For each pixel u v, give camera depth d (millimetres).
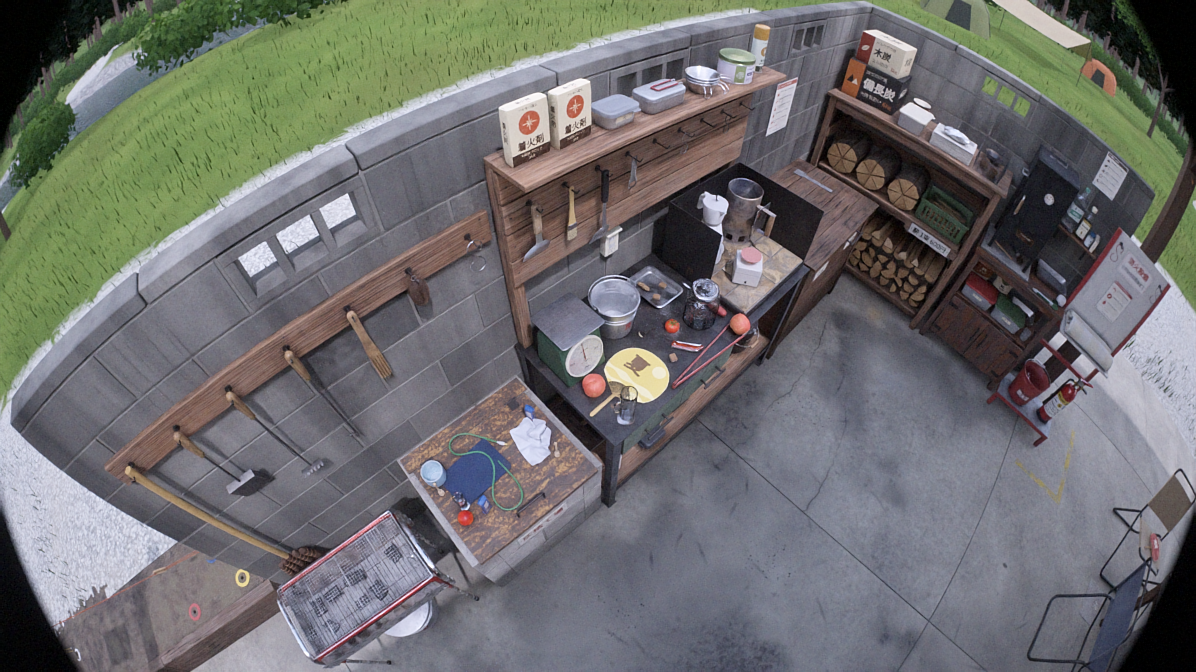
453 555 2075
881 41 2136
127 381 772
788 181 2603
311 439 1369
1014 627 1626
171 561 1664
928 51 2157
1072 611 1557
